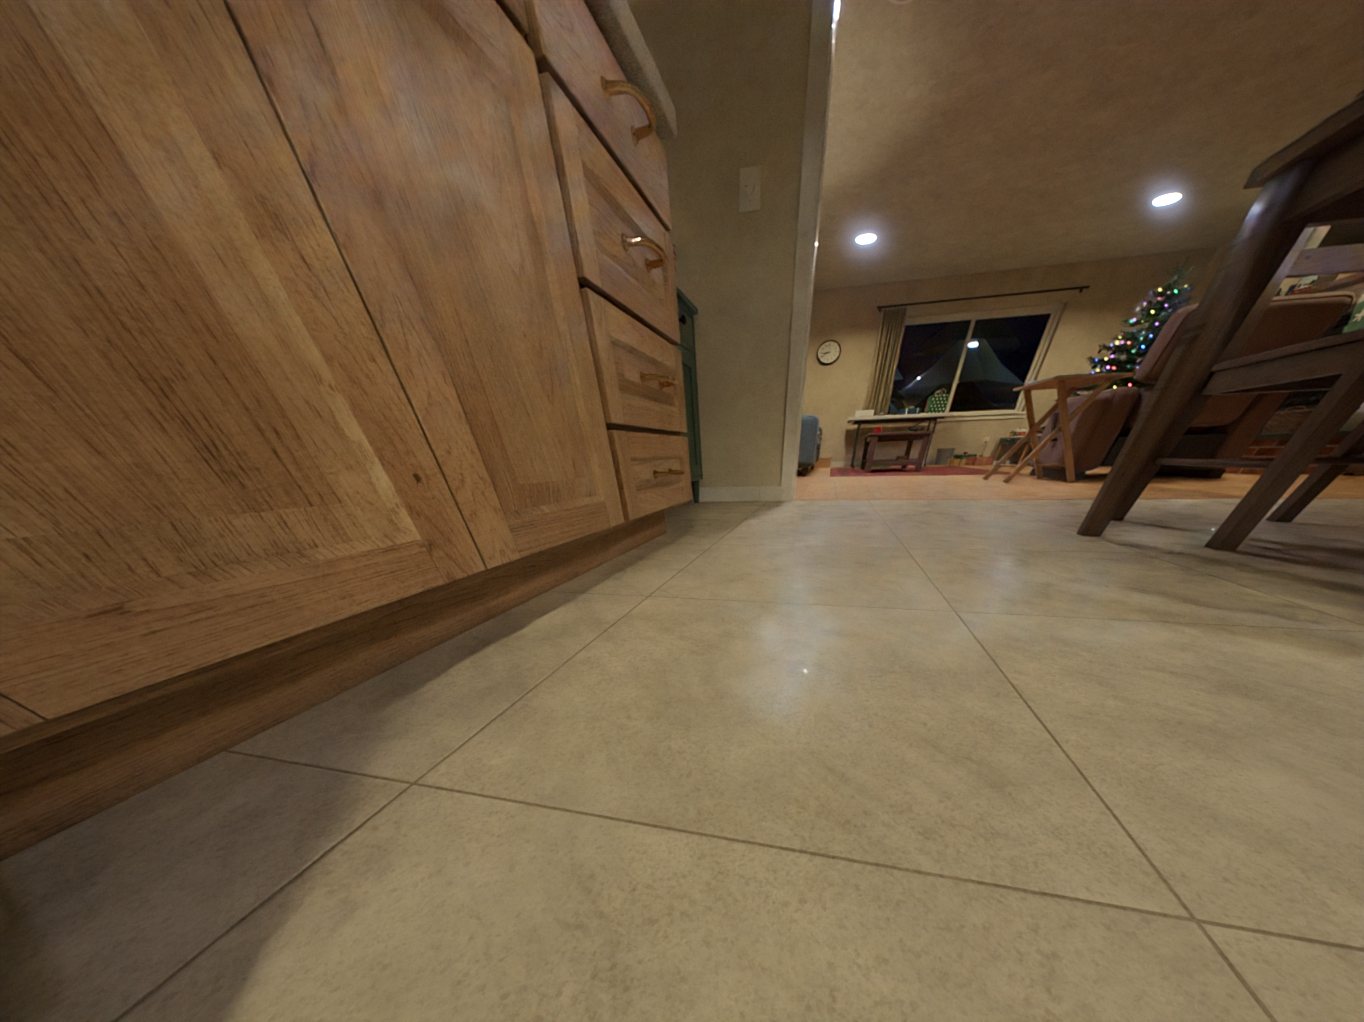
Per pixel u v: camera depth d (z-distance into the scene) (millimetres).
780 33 1097
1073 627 505
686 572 789
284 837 249
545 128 439
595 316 570
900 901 204
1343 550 817
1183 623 508
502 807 266
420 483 356
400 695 397
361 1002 171
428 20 319
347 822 258
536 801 270
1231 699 356
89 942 196
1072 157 2743
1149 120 2446
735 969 179
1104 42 1964
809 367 5377
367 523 323
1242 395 2161
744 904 205
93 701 206
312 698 379
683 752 311
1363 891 203
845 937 190
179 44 204
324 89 260
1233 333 733
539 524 514
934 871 218
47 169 176
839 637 496
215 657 246
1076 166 2833
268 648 285
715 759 303
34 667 188
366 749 323
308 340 270
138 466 210
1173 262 4180
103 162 189
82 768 261
